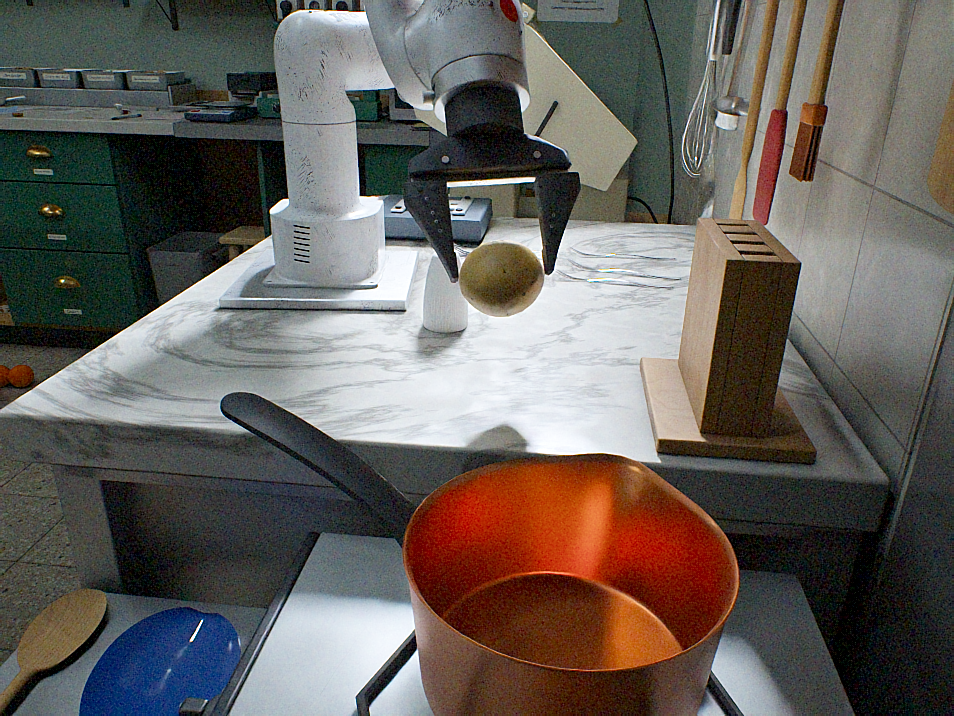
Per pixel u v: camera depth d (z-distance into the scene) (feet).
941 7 1.607
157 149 9.126
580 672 0.935
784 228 2.641
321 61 2.470
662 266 3.187
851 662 1.873
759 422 1.723
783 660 1.482
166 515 2.063
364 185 9.063
